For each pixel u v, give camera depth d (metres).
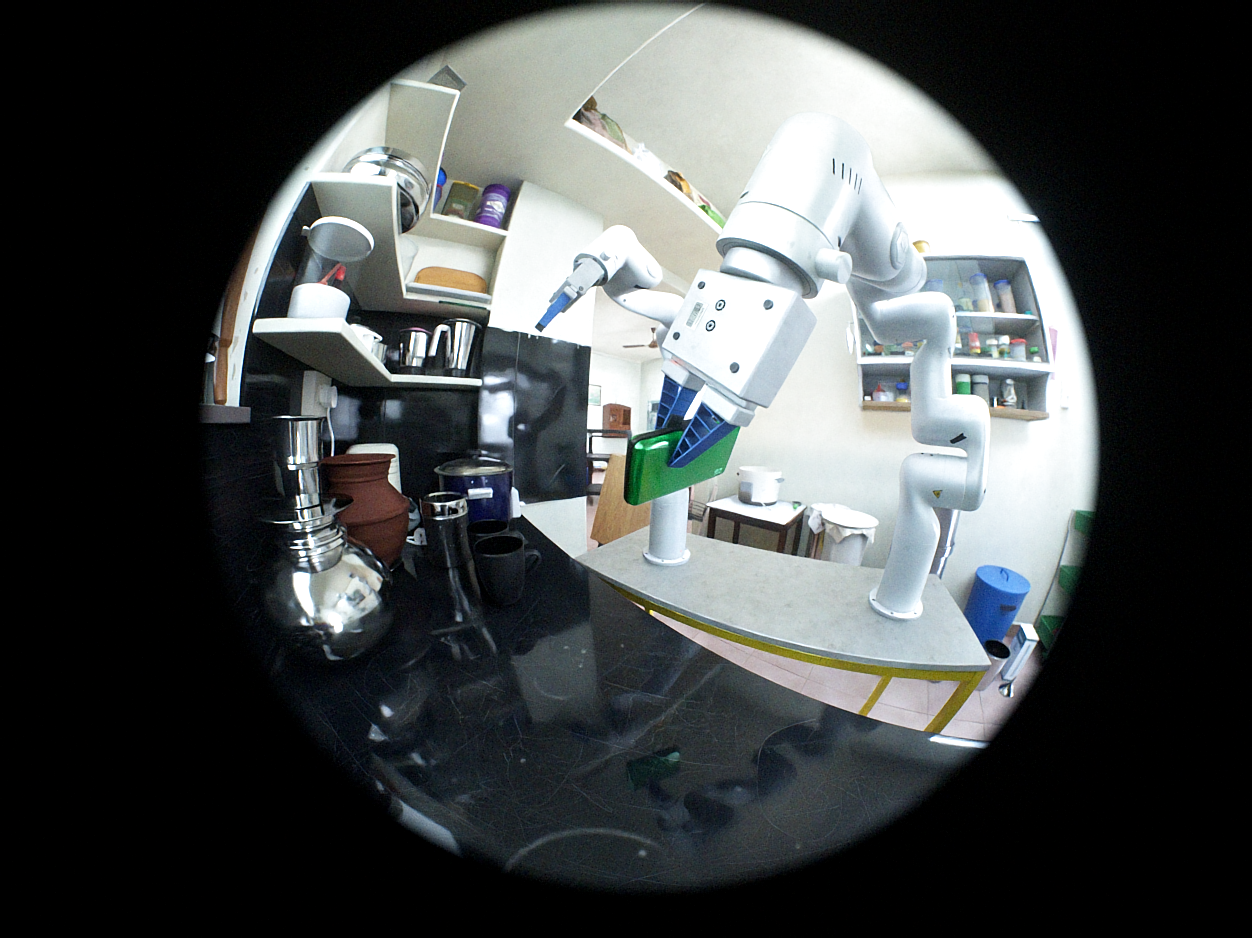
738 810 0.084
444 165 0.498
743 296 0.138
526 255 0.799
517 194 0.735
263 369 0.127
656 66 0.481
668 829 0.073
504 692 0.203
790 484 1.631
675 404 0.195
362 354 0.306
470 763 0.104
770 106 0.639
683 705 0.214
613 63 0.250
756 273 0.125
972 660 0.141
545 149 0.567
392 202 0.213
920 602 0.318
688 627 1.283
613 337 5.319
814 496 1.510
